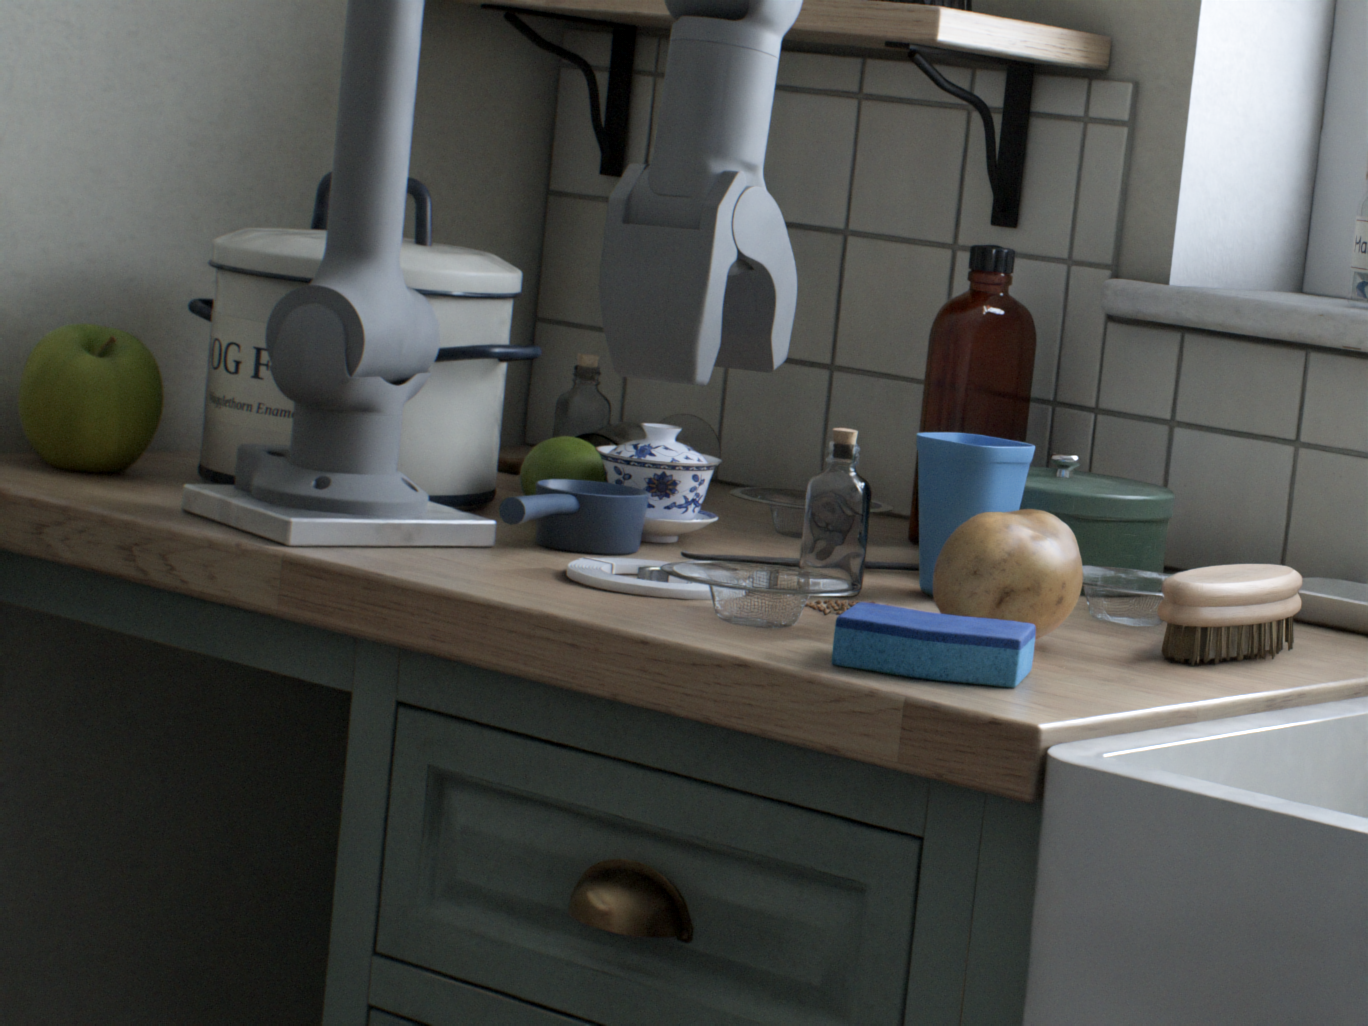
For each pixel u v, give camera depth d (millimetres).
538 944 1807
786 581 1983
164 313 2275
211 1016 2410
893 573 2077
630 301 1873
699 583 1751
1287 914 1482
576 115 2556
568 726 1788
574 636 1743
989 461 1956
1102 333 2286
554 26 2559
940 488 1968
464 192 2503
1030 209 2318
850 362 2410
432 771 1848
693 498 2090
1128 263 2283
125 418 2099
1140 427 2269
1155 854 1521
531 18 2536
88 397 2083
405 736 1857
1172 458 2255
